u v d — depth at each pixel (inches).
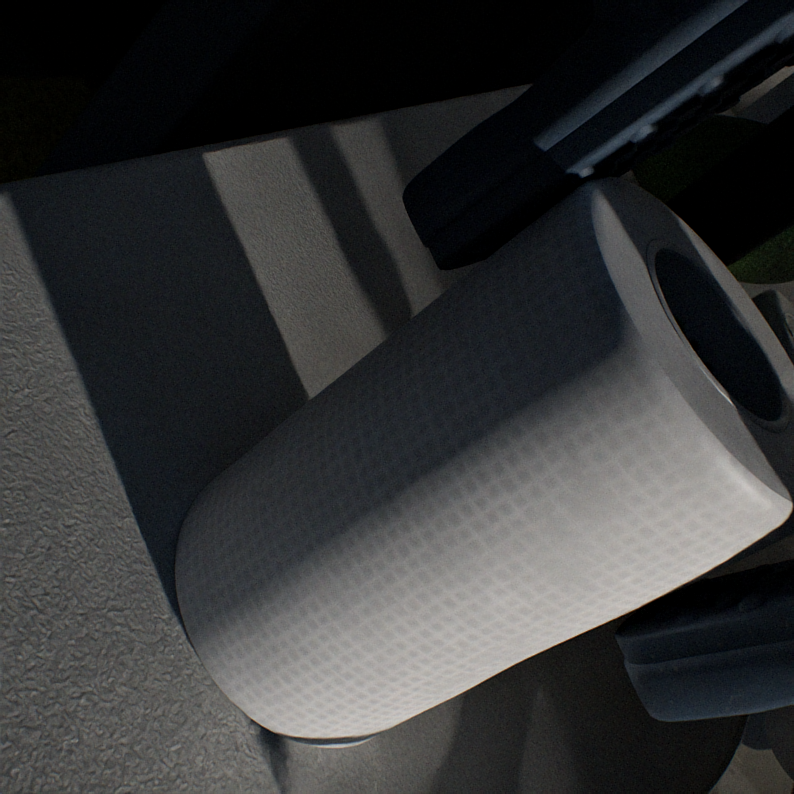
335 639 4.48
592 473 3.62
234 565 4.77
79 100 24.10
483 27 28.57
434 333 4.16
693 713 4.21
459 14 28.75
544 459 3.69
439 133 10.99
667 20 3.45
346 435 4.35
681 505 3.59
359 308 7.87
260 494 4.72
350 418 4.38
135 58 12.49
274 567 4.56
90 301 5.81
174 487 5.51
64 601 4.66
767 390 4.33
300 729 4.97
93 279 5.93
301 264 7.62
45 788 4.13
